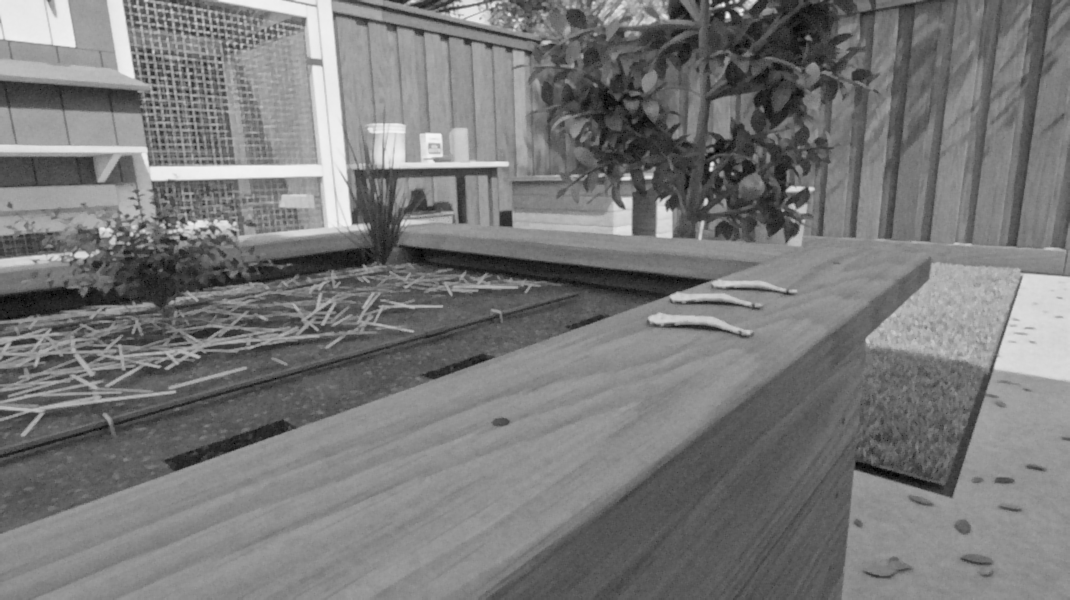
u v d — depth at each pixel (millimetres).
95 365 539
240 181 3199
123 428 416
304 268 1073
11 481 346
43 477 349
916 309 2718
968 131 3732
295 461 221
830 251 709
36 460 371
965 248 3832
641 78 1034
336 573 159
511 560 164
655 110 981
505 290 871
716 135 1356
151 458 370
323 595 151
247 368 543
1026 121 3545
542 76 5220
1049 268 3571
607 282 883
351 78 3824
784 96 946
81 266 613
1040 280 3393
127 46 1927
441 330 622
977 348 2160
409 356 566
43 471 357
